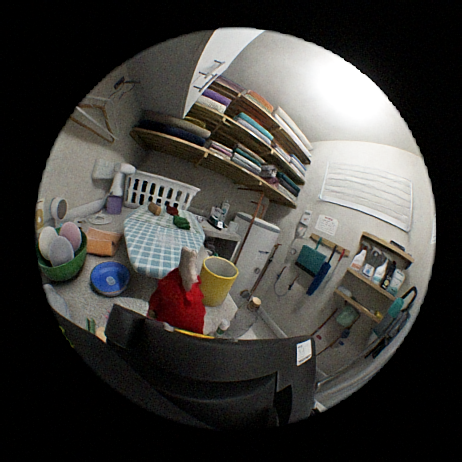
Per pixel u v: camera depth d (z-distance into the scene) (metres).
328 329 0.563
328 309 0.651
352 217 0.666
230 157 0.733
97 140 0.137
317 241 0.927
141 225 0.266
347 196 0.714
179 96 0.240
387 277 0.280
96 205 0.291
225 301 0.260
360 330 0.316
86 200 0.210
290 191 1.076
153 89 0.158
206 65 0.120
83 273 0.092
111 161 0.310
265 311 1.199
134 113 0.255
